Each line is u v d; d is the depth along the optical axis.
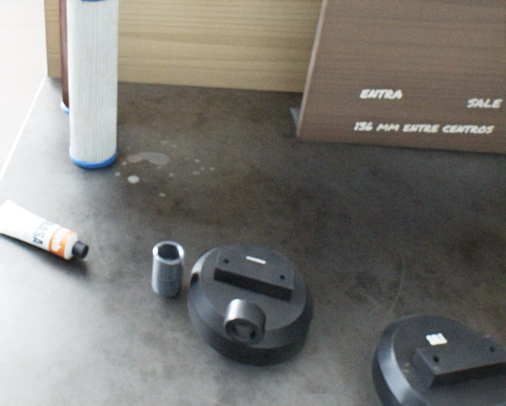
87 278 0.556
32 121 0.812
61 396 0.448
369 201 0.673
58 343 0.491
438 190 0.695
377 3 0.684
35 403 0.443
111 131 0.709
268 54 0.898
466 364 0.425
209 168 0.723
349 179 0.710
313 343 0.497
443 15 0.684
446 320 0.481
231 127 0.812
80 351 0.484
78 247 0.563
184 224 0.629
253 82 0.924
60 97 0.876
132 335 0.500
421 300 0.543
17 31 3.147
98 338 0.496
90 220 0.630
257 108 0.862
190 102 0.873
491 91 0.727
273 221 0.637
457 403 0.415
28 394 0.449
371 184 0.702
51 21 0.901
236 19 0.874
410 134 0.767
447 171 0.730
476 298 0.547
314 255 0.592
